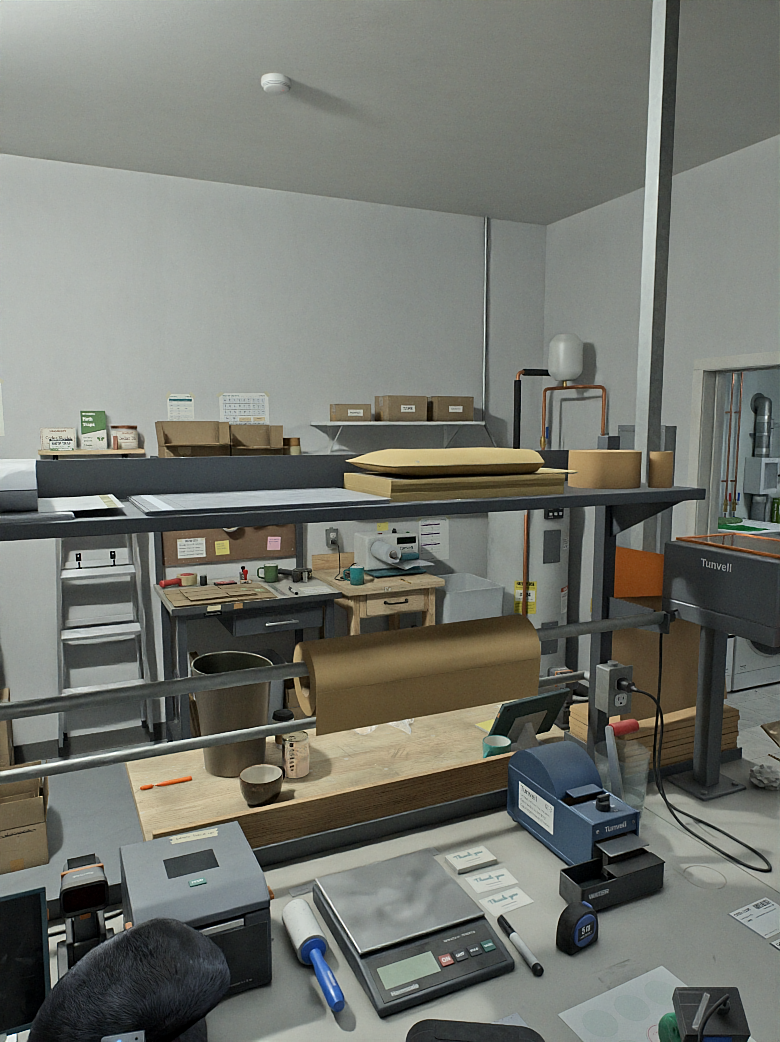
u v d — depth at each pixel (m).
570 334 4.404
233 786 2.024
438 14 2.375
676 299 3.956
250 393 4.227
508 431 4.978
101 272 3.834
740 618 1.547
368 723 1.268
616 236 4.333
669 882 1.433
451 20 2.410
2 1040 1.033
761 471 5.801
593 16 2.388
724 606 1.579
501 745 2.118
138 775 2.088
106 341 3.882
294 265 4.246
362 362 4.487
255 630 3.780
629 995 1.150
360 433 4.536
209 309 4.079
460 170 3.839
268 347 4.239
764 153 3.438
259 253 4.156
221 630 4.320
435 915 1.261
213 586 3.989
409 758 2.191
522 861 1.502
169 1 2.299
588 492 1.406
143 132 3.332
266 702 2.078
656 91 1.994
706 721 1.778
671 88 1.988
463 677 1.332
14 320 3.696
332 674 1.227
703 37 2.519
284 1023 1.097
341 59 2.667
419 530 4.783
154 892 1.138
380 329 4.510
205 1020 1.012
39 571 3.879
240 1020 1.103
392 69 2.743
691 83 2.860
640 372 2.105
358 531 4.608
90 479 1.265
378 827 1.585
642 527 2.132
